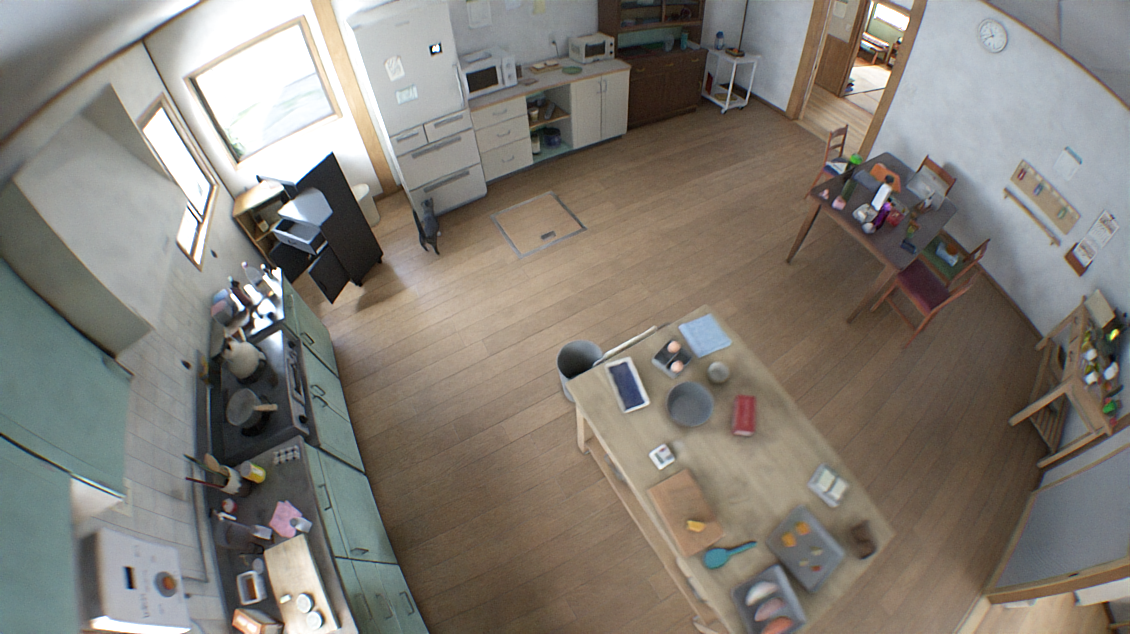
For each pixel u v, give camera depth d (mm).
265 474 1457
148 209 979
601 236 3322
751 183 3679
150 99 1684
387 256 3366
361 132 3247
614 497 2137
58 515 378
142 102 1578
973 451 1915
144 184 994
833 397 2346
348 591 1254
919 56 2508
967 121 2378
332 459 1830
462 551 1996
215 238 2395
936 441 2030
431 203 3245
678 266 3086
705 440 1458
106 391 712
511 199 3683
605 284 3023
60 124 807
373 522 1888
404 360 2744
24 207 387
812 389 2399
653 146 4103
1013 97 1786
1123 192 1004
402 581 1775
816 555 1140
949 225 3073
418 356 2757
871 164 2682
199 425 1488
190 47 1846
